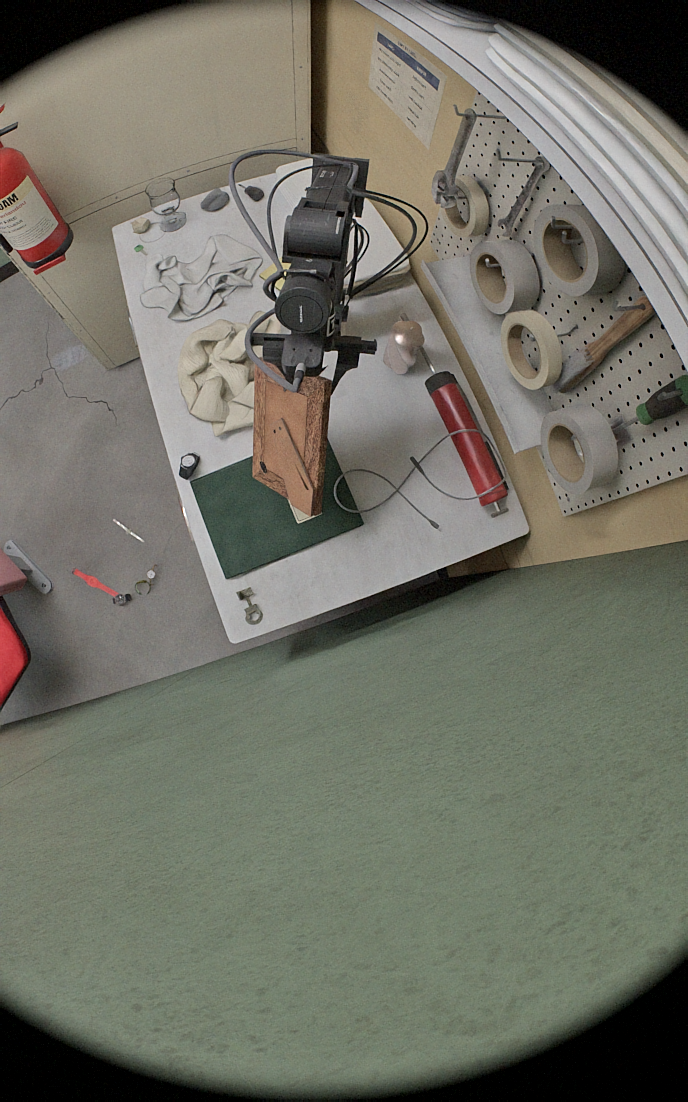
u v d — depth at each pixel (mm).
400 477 1003
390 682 501
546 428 626
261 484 984
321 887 164
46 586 1853
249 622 973
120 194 1035
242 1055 74
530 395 724
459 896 129
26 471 1922
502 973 84
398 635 820
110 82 644
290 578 983
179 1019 92
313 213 482
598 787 155
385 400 1019
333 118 982
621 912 84
